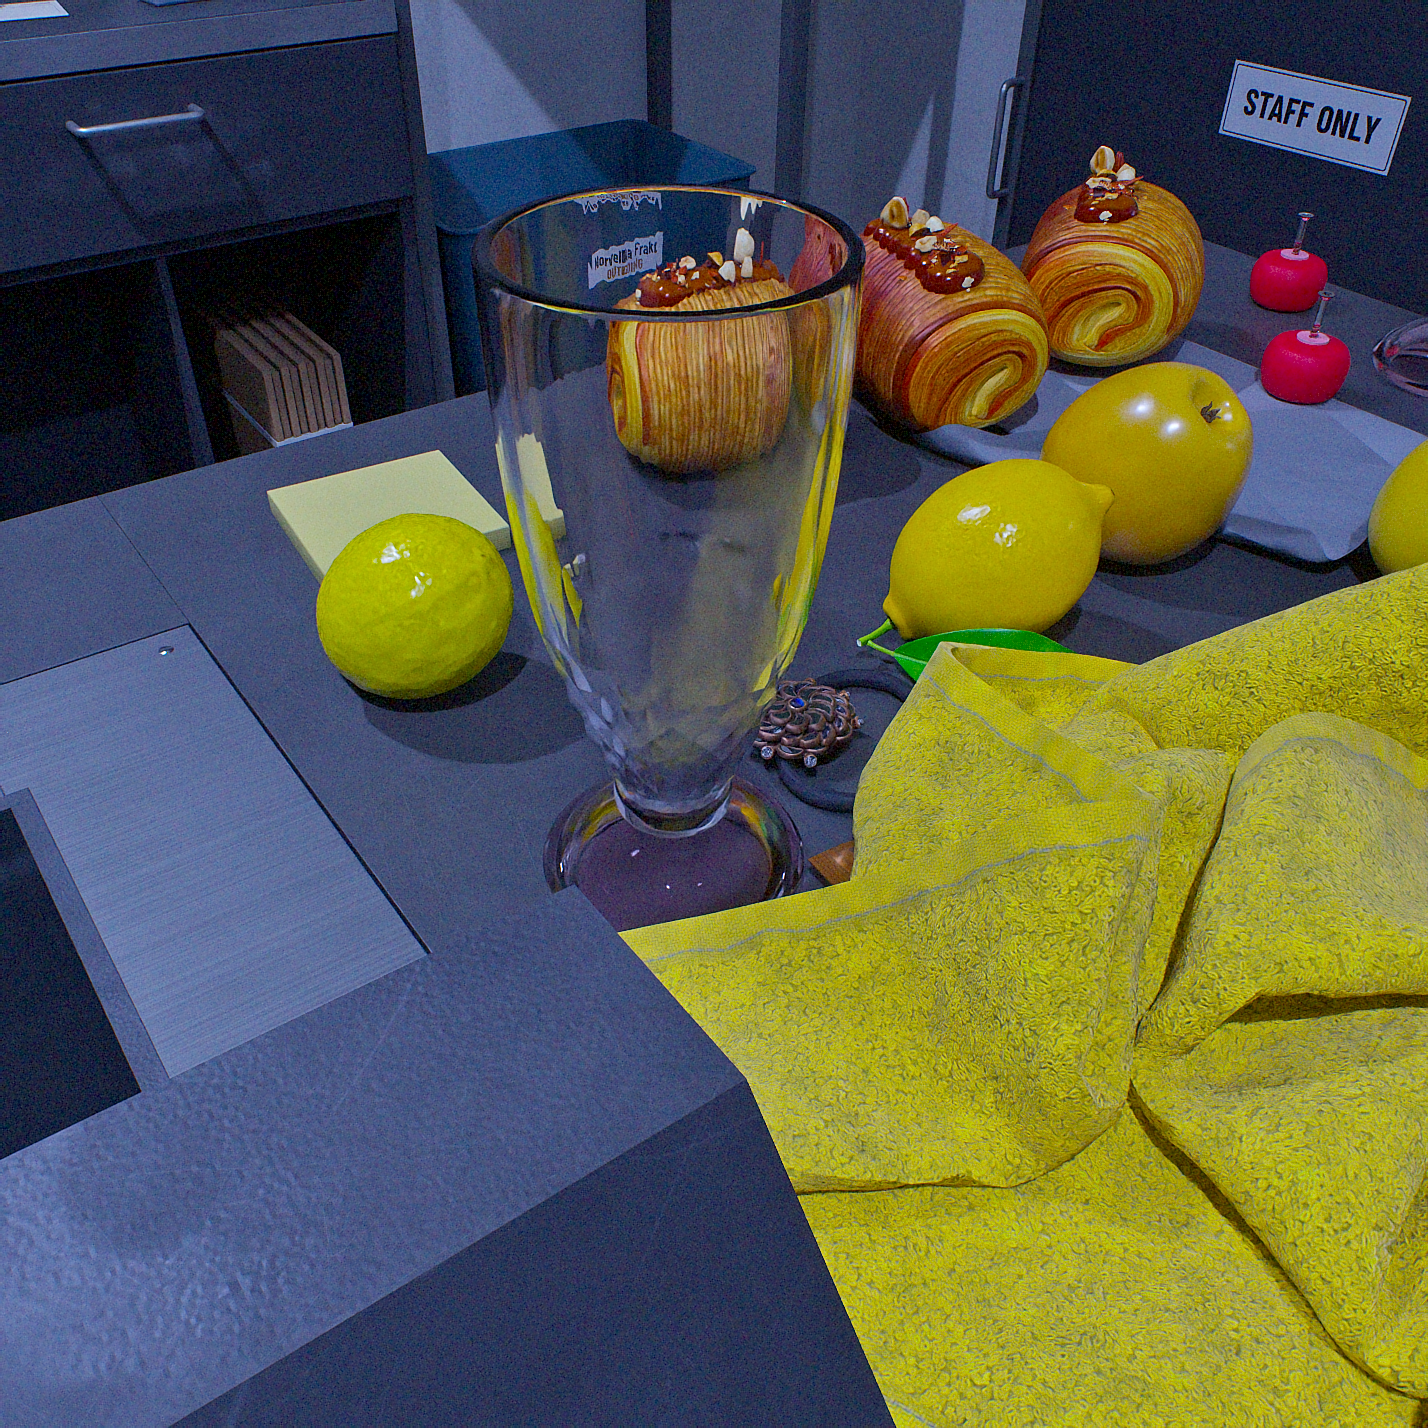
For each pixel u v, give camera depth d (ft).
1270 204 5.816
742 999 1.125
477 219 6.912
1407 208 5.389
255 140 4.917
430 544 1.375
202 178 4.877
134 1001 1.168
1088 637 1.625
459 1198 0.508
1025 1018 0.972
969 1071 1.033
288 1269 0.485
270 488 1.888
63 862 1.299
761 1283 0.541
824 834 1.346
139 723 1.471
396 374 6.127
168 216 4.876
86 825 1.342
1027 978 0.977
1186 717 1.308
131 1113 0.536
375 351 6.240
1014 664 1.457
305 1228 0.498
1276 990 0.963
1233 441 1.584
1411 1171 0.911
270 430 5.845
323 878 1.289
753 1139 0.550
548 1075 0.553
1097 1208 1.009
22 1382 0.452
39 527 1.796
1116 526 1.641
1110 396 1.629
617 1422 0.507
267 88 4.849
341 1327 0.470
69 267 4.835
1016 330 1.888
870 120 8.126
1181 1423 0.850
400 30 5.114
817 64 7.835
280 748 1.448
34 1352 0.460
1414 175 5.319
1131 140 6.203
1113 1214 1.005
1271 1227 0.921
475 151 6.739
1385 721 1.226
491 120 6.839
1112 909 0.984
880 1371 0.909
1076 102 6.344
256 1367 0.457
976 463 1.944
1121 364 2.166
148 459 6.524
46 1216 0.500
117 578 1.700
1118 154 2.193
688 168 6.923
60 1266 0.485
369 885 1.282
